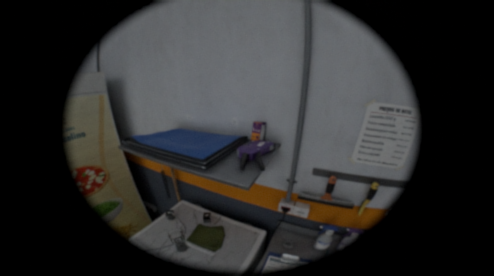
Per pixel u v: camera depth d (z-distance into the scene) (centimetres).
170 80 87.8
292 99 62.4
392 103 47.2
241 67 67.2
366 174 58.3
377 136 52.6
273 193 82.0
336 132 59.0
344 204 61.5
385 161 53.5
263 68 63.3
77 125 84.2
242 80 69.0
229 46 66.2
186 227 85.3
